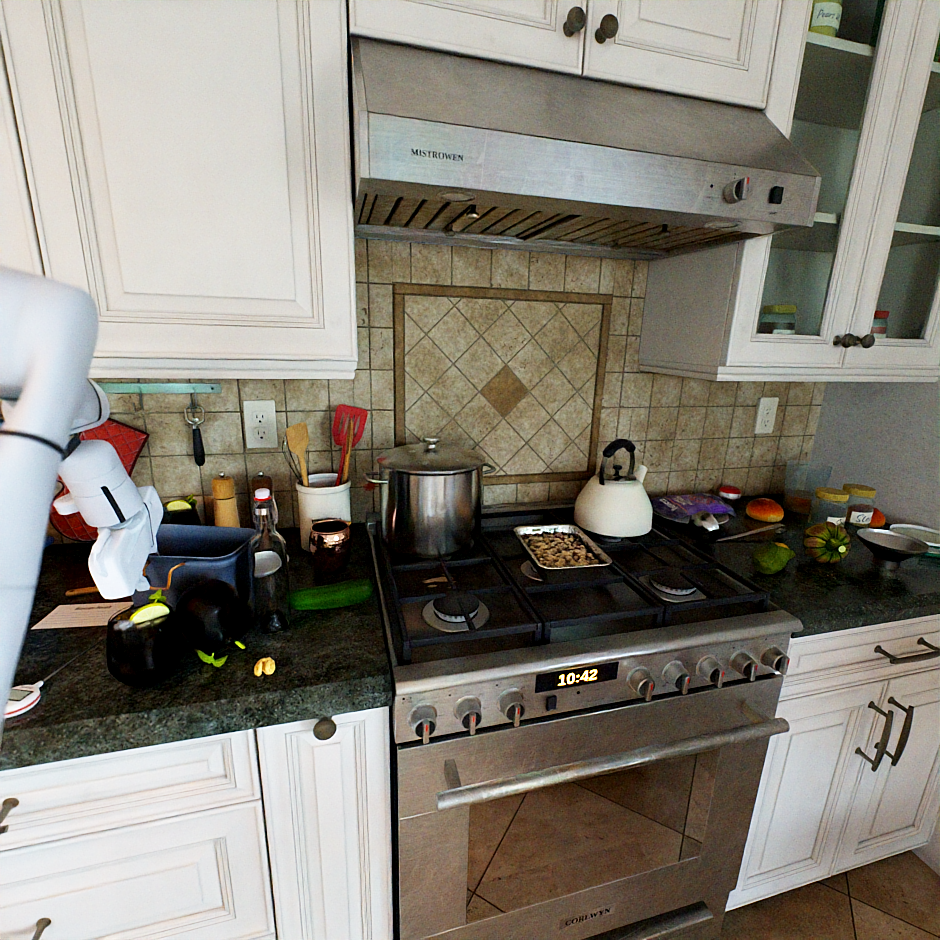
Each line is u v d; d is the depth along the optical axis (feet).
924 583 3.629
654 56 2.956
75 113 2.349
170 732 2.192
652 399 4.852
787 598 3.356
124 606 3.003
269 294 2.746
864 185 3.572
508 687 2.630
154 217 2.518
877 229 3.713
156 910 2.525
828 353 3.894
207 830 2.487
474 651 2.738
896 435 4.733
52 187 2.390
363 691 2.419
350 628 2.868
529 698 2.688
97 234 2.504
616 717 2.868
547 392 4.539
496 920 3.050
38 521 1.185
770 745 3.508
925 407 4.490
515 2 2.714
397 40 2.597
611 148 2.512
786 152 2.953
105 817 2.331
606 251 4.081
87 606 2.991
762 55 3.139
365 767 2.633
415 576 3.552
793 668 3.383
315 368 2.980
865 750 3.831
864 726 3.767
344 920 2.878
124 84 2.353
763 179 2.778
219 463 3.952
